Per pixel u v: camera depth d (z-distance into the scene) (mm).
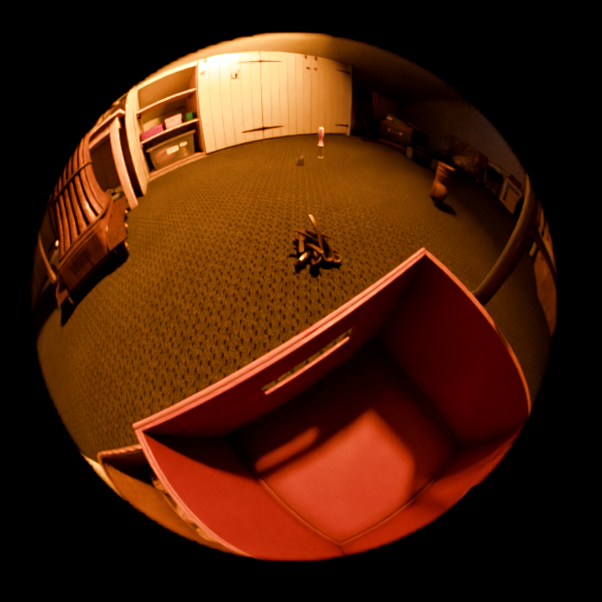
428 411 290
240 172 946
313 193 755
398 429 280
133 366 352
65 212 279
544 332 303
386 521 138
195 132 1247
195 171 1068
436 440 248
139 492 114
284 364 152
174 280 500
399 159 1293
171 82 569
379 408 310
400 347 319
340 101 1374
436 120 1769
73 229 345
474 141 1374
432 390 275
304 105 1301
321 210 675
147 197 918
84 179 295
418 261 200
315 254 517
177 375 353
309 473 245
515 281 503
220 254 551
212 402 127
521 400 82
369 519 159
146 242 620
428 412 289
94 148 425
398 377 341
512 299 444
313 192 761
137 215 783
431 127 1996
